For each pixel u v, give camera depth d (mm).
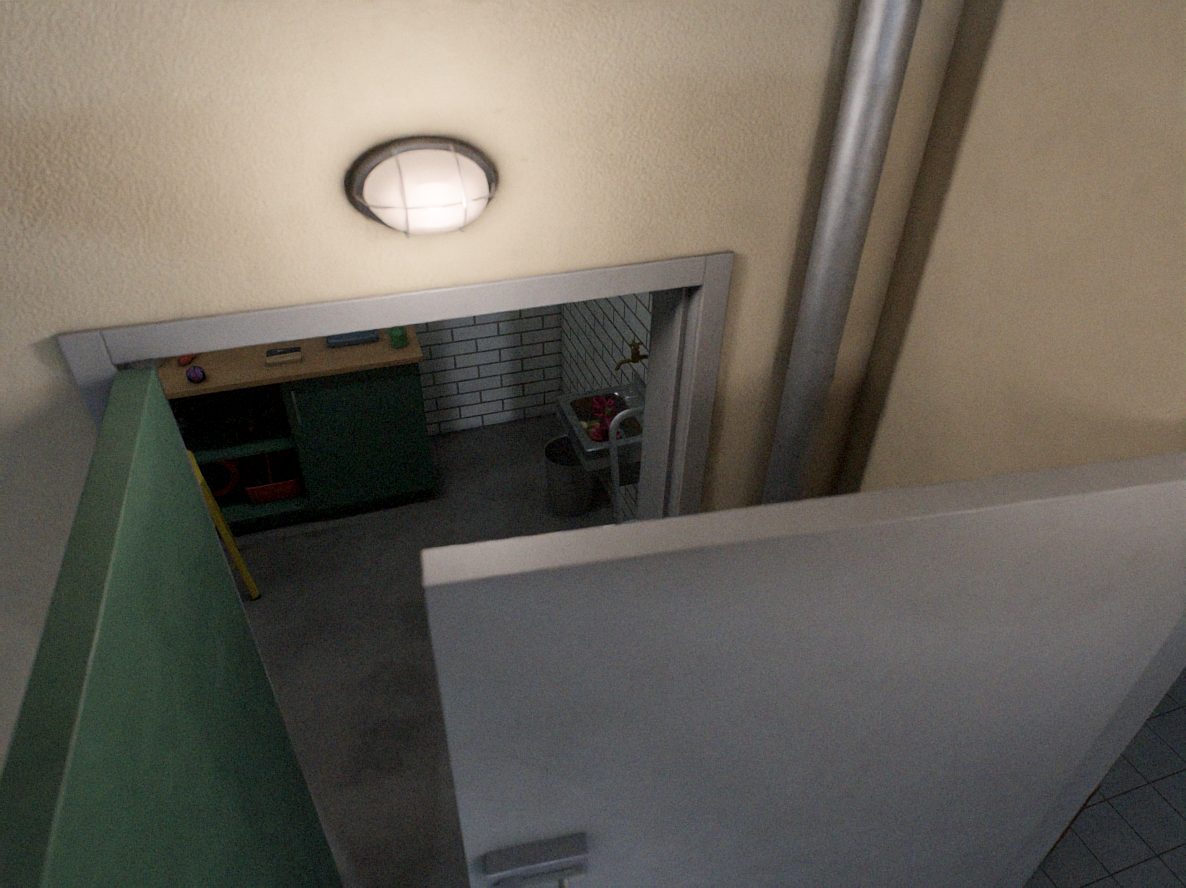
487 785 960
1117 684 1150
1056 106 1147
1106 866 2581
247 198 1083
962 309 1388
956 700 1080
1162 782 2824
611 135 1201
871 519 829
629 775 1017
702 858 1202
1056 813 1577
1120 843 2643
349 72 1036
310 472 3627
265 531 3783
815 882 1347
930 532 852
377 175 1072
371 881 2493
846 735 1074
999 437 1360
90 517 882
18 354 1102
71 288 1075
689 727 980
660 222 1314
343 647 3231
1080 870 2568
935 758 1169
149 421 1069
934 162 1389
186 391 3180
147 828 788
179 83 982
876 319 1606
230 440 3570
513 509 3946
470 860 1058
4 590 1304
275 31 984
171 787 881
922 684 1036
